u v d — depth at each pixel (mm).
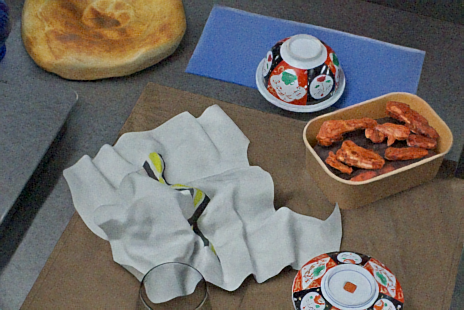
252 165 1193
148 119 1229
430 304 1083
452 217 1165
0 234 1088
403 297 1013
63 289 1058
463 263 1783
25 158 1106
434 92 1302
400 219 1157
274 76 1220
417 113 1194
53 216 1121
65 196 1141
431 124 1204
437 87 1309
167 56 1293
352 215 1155
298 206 1158
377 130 1176
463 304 1871
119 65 1249
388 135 1176
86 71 1247
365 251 1123
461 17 1516
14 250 1087
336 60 1236
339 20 1381
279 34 1346
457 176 1204
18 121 1142
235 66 1300
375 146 1185
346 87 1291
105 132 1210
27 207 1127
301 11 1387
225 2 1387
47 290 1056
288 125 1241
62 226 1113
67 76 1253
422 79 1316
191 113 1241
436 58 1346
